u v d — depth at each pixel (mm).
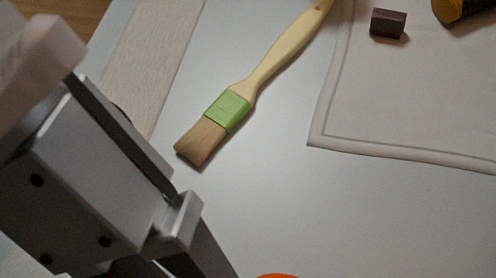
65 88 224
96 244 226
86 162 215
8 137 199
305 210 419
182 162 452
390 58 484
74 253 235
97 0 755
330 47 498
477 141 432
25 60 155
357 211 414
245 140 457
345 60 488
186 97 486
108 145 228
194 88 490
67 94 220
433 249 391
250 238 412
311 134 452
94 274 266
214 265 261
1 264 411
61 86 222
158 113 480
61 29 162
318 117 460
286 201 424
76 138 215
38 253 243
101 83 505
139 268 282
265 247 407
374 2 521
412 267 386
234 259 405
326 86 475
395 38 494
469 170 420
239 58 503
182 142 449
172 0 551
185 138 451
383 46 492
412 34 496
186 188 440
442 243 393
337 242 403
